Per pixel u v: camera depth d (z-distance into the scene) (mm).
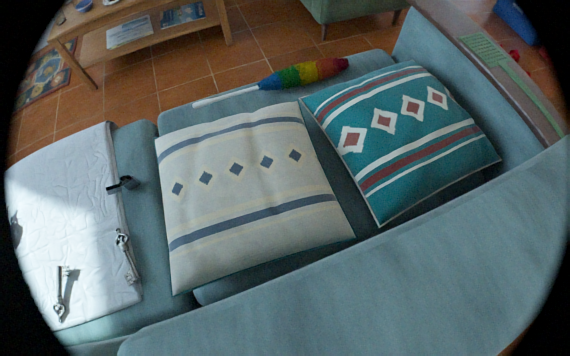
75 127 1267
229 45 1510
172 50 1507
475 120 659
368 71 821
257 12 1662
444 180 543
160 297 534
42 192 641
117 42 1325
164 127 735
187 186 500
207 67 1429
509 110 554
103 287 537
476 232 278
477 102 632
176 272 465
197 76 1399
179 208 486
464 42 601
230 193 487
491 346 226
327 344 234
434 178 539
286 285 269
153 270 559
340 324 242
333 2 1241
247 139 538
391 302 249
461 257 267
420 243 278
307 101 664
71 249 574
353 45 1498
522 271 256
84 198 634
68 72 1465
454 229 282
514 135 559
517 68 568
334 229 498
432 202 628
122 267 558
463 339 230
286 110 607
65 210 619
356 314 246
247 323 245
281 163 521
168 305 528
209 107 761
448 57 666
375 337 236
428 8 669
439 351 227
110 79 1417
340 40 1519
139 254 575
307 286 263
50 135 1250
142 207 626
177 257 468
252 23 1605
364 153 550
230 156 516
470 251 269
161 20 1410
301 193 496
